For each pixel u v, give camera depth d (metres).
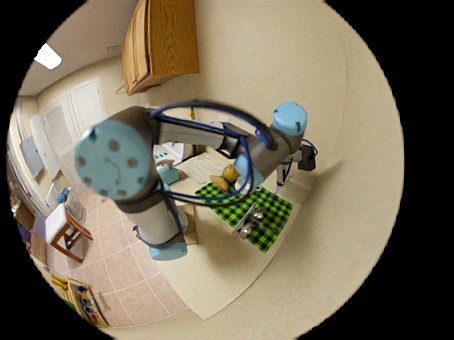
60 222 0.490
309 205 0.297
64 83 0.720
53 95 0.624
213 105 0.077
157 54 0.409
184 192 0.582
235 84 0.485
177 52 0.462
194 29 0.421
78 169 0.062
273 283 0.128
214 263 0.299
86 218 1.199
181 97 0.879
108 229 1.142
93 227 1.103
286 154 0.166
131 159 0.079
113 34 0.559
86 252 0.732
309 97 0.270
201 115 0.788
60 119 0.956
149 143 0.116
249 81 0.425
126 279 0.645
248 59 0.367
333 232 0.081
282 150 0.161
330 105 0.217
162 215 0.166
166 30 0.348
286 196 0.489
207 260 0.310
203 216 0.463
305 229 0.204
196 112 0.816
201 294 0.206
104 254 0.821
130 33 0.466
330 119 0.238
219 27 0.341
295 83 0.285
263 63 0.333
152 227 0.156
